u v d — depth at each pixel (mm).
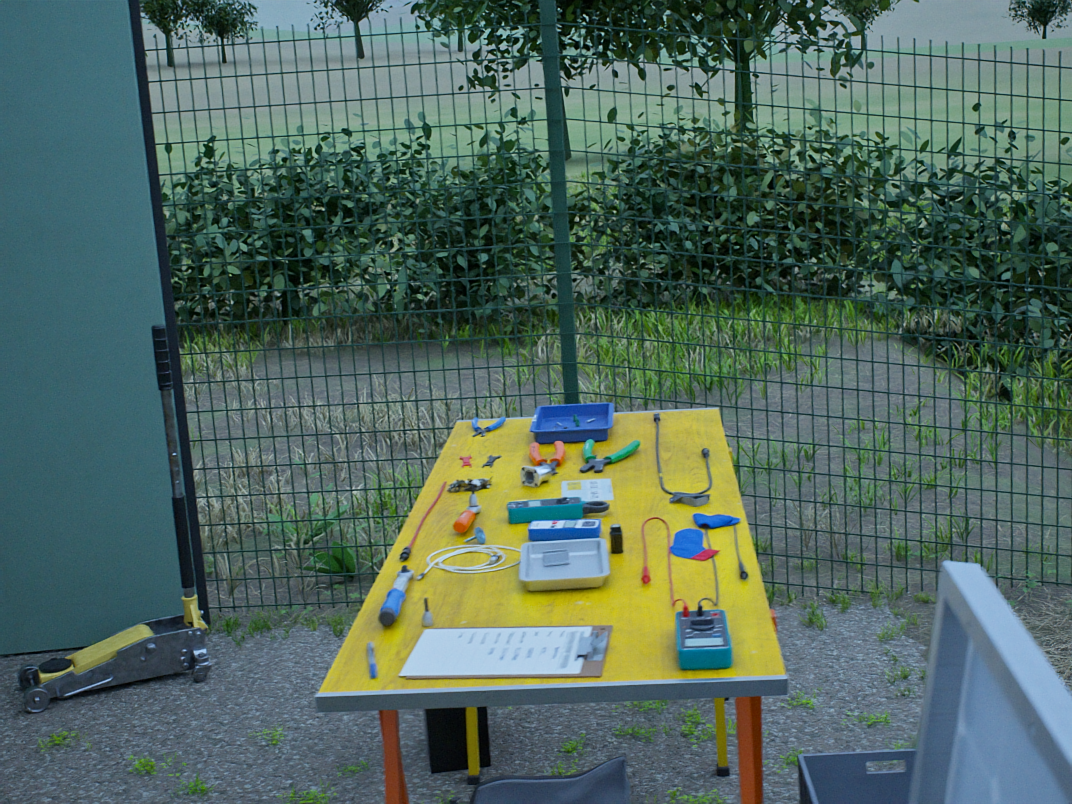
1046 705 1287
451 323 11448
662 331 9960
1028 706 1304
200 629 4773
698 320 10393
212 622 5280
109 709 4567
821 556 5566
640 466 3727
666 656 2496
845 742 4023
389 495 6603
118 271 4859
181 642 4755
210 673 4803
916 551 5553
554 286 11199
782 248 10613
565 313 5008
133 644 4696
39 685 4606
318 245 10605
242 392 9322
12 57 4694
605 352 9490
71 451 4953
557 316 10680
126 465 4984
